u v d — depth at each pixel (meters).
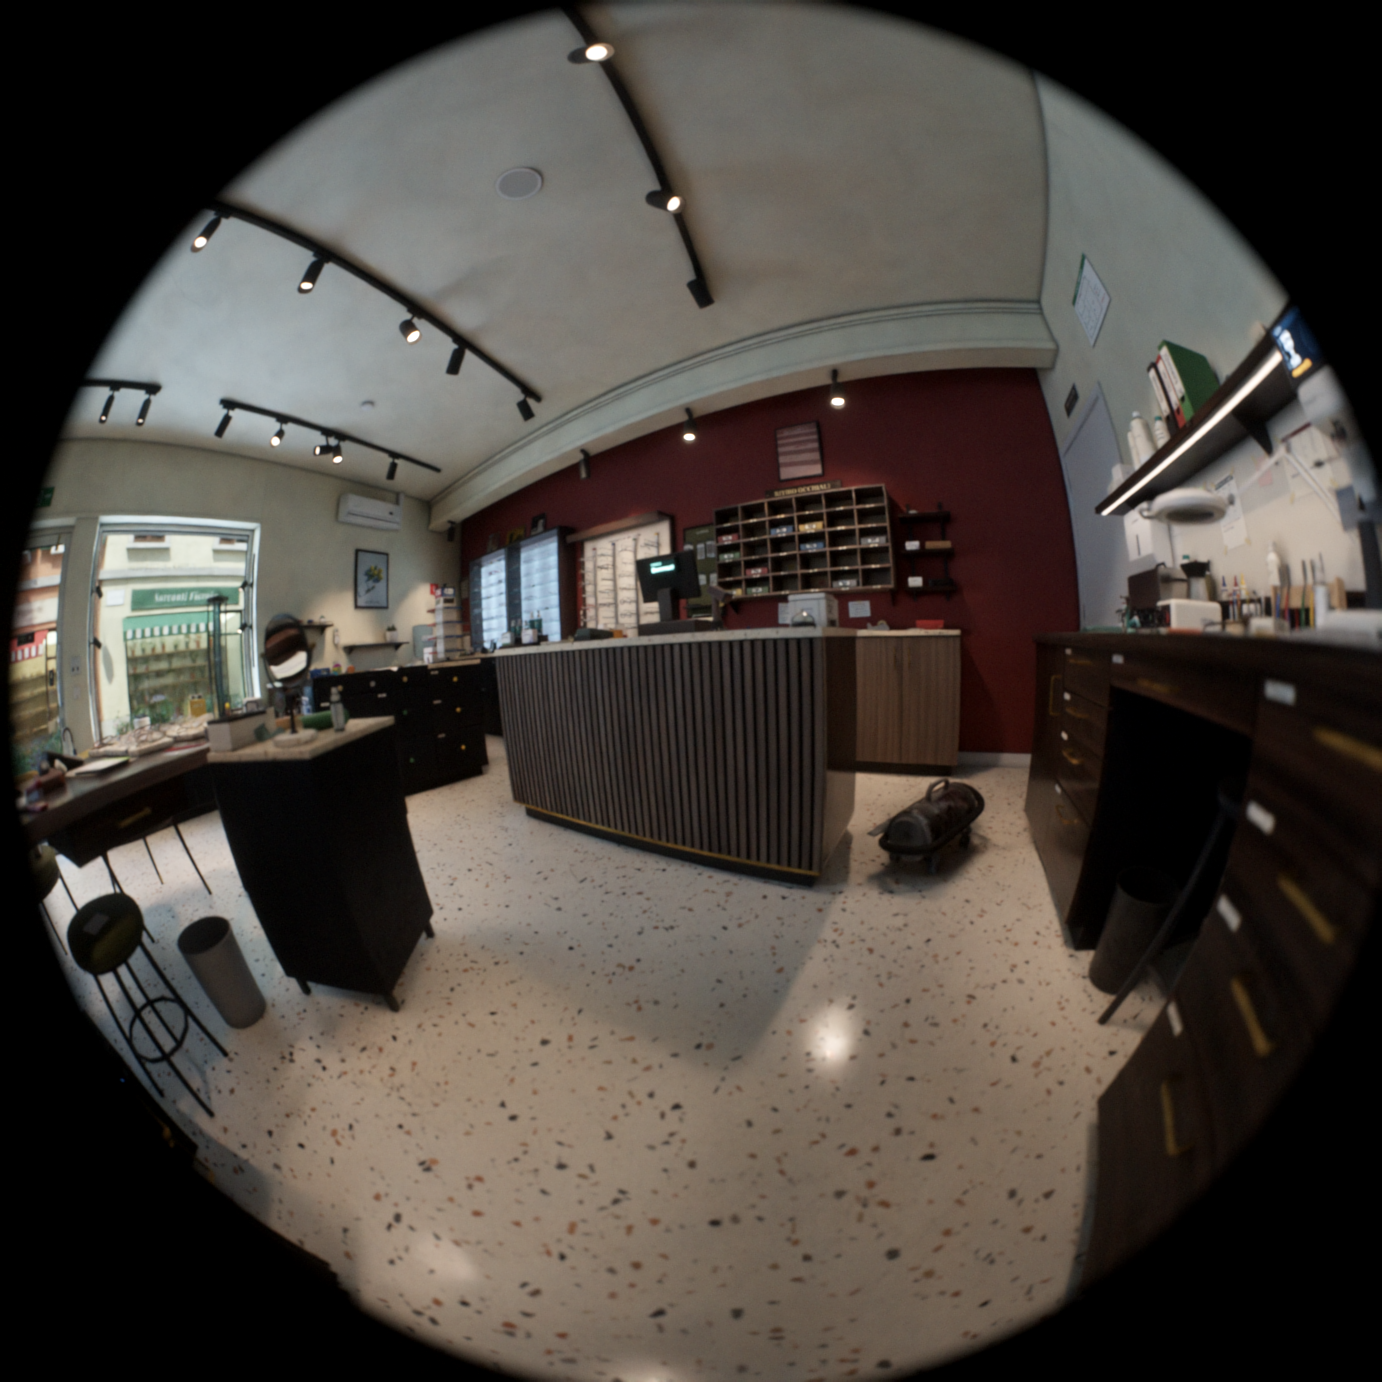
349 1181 0.208
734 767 1.521
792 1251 0.265
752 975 1.044
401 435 2.797
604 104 0.426
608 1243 0.281
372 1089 0.480
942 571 2.600
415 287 1.235
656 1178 0.439
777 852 1.481
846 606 2.969
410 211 0.692
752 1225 0.331
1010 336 1.552
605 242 1.327
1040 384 1.940
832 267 1.550
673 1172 0.455
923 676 2.466
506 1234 0.251
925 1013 0.798
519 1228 0.273
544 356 2.290
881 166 0.741
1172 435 0.558
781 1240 0.292
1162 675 0.495
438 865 1.622
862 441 2.704
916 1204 0.308
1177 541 0.862
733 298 1.891
